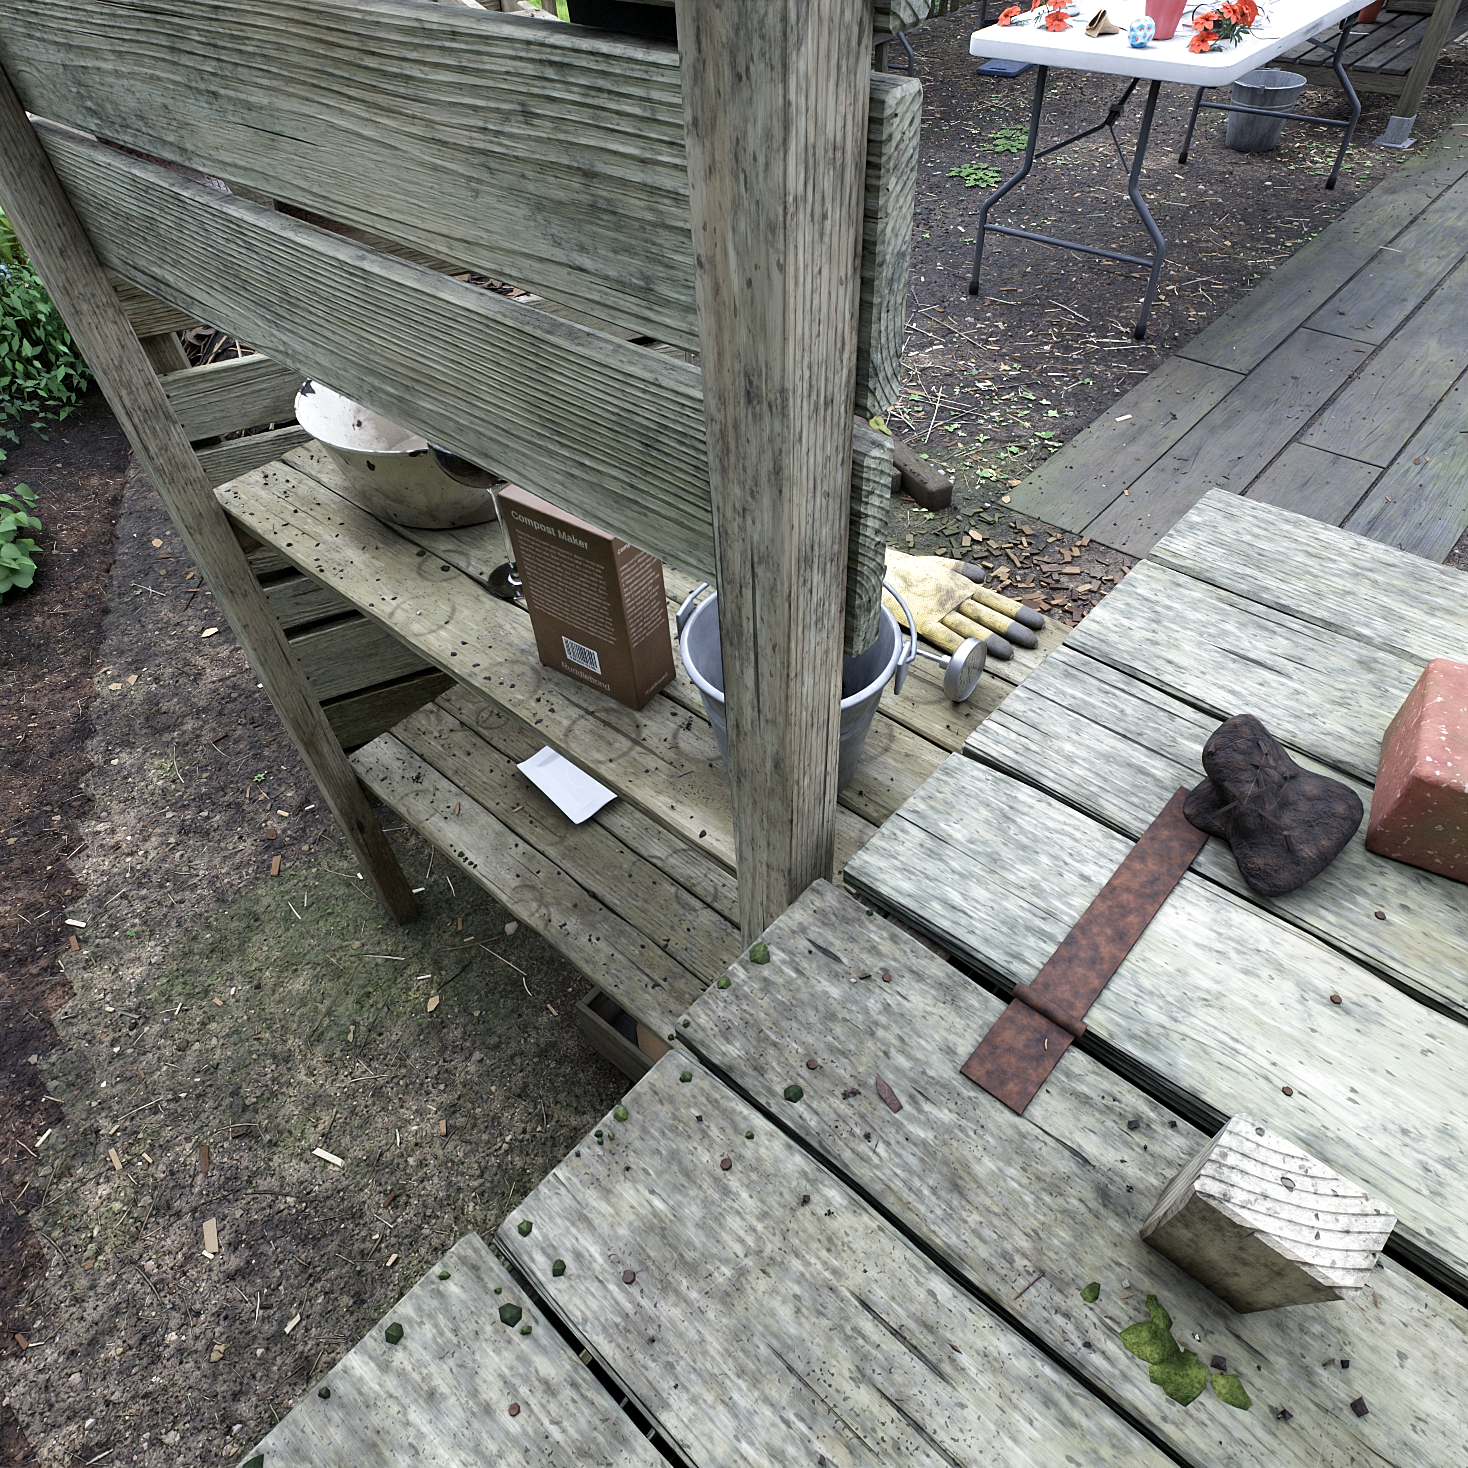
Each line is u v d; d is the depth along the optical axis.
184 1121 1.466
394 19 0.450
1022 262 3.504
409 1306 0.397
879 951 0.499
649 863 1.307
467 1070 1.492
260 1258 1.324
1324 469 2.494
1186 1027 0.462
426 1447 0.364
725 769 0.796
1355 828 0.506
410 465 0.968
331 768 1.402
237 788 1.928
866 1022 0.472
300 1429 0.370
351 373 0.683
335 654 1.644
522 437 0.579
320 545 1.050
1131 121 4.564
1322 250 3.433
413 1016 1.562
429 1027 1.547
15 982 1.637
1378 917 0.496
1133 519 2.389
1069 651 0.646
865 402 0.390
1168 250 3.511
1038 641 0.883
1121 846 0.536
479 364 0.565
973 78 5.221
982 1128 0.434
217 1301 1.292
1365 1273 0.274
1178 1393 0.362
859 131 0.318
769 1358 0.378
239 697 2.114
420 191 0.511
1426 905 0.500
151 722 2.068
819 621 0.453
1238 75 2.507
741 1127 0.440
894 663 0.679
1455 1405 0.356
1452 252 3.367
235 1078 1.507
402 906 1.658
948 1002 0.477
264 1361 1.240
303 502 1.111
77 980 1.645
